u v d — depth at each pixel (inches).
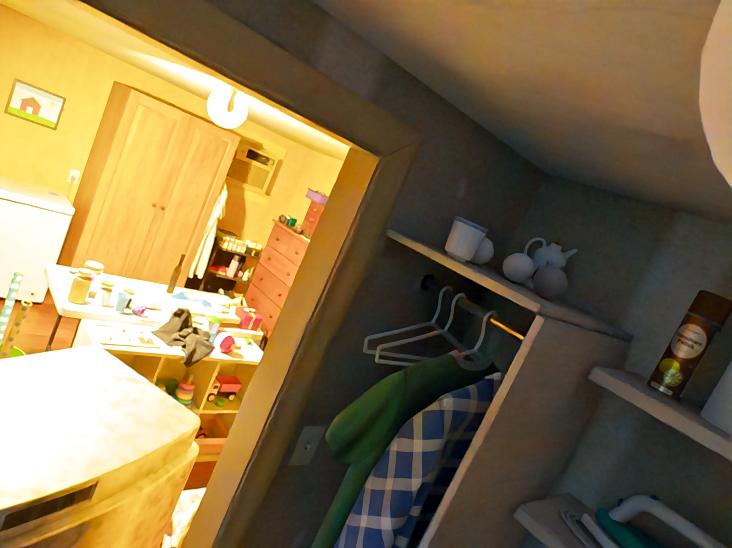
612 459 46.89
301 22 33.61
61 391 58.70
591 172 47.18
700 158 30.86
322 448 52.67
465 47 29.71
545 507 43.63
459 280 55.58
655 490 44.03
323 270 44.42
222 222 208.99
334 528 42.15
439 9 26.03
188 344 105.90
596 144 37.55
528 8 21.88
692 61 20.32
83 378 62.97
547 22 22.38
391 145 41.80
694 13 17.24
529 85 31.33
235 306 140.56
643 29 19.58
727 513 40.29
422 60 35.85
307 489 53.86
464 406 39.08
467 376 46.27
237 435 48.80
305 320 44.84
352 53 36.78
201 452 119.27
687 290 45.26
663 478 43.78
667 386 39.09
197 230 179.04
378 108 39.33
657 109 26.46
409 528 37.94
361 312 48.13
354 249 43.83
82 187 167.19
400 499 37.05
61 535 45.97
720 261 43.92
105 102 166.88
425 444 37.49
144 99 152.46
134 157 157.19
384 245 46.47
